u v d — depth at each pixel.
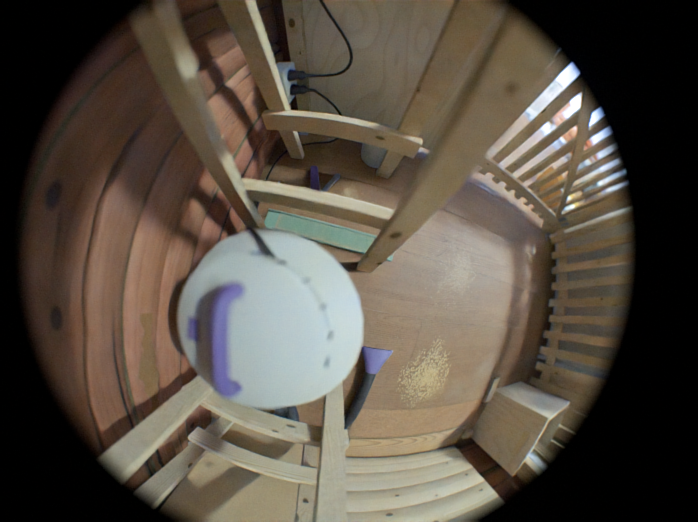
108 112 0.062
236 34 0.121
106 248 0.126
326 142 0.610
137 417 0.124
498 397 0.393
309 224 0.572
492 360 0.484
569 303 0.318
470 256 0.567
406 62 0.278
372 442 0.432
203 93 0.129
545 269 0.545
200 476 0.144
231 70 0.227
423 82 0.182
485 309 0.529
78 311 0.071
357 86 0.420
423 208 0.226
